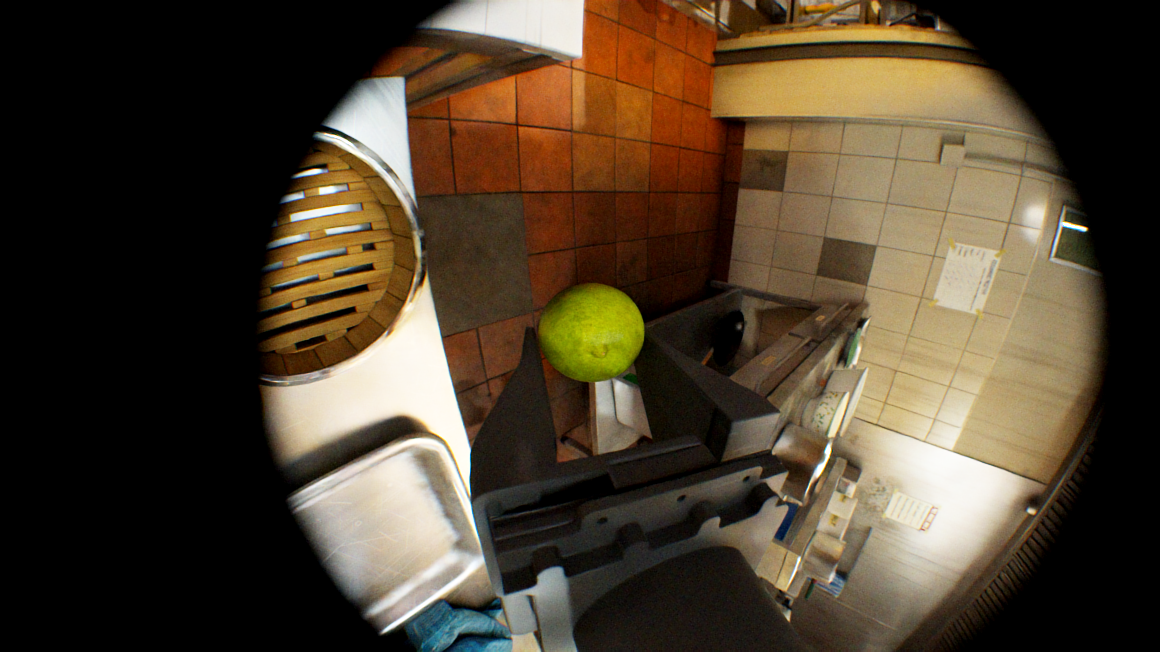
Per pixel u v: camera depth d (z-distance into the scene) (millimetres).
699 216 1950
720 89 1678
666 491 87
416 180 867
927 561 2024
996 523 1723
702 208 1946
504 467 84
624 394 1374
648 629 80
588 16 1067
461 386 1153
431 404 278
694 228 1944
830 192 1730
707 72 1626
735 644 76
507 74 284
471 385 1182
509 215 1111
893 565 2171
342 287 187
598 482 95
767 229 1974
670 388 145
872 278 1752
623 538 84
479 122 943
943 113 1226
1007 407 1565
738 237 2085
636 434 1650
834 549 1034
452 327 1073
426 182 888
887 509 2080
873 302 1785
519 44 212
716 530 97
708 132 1781
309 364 165
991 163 1302
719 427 121
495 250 1111
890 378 1855
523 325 1281
